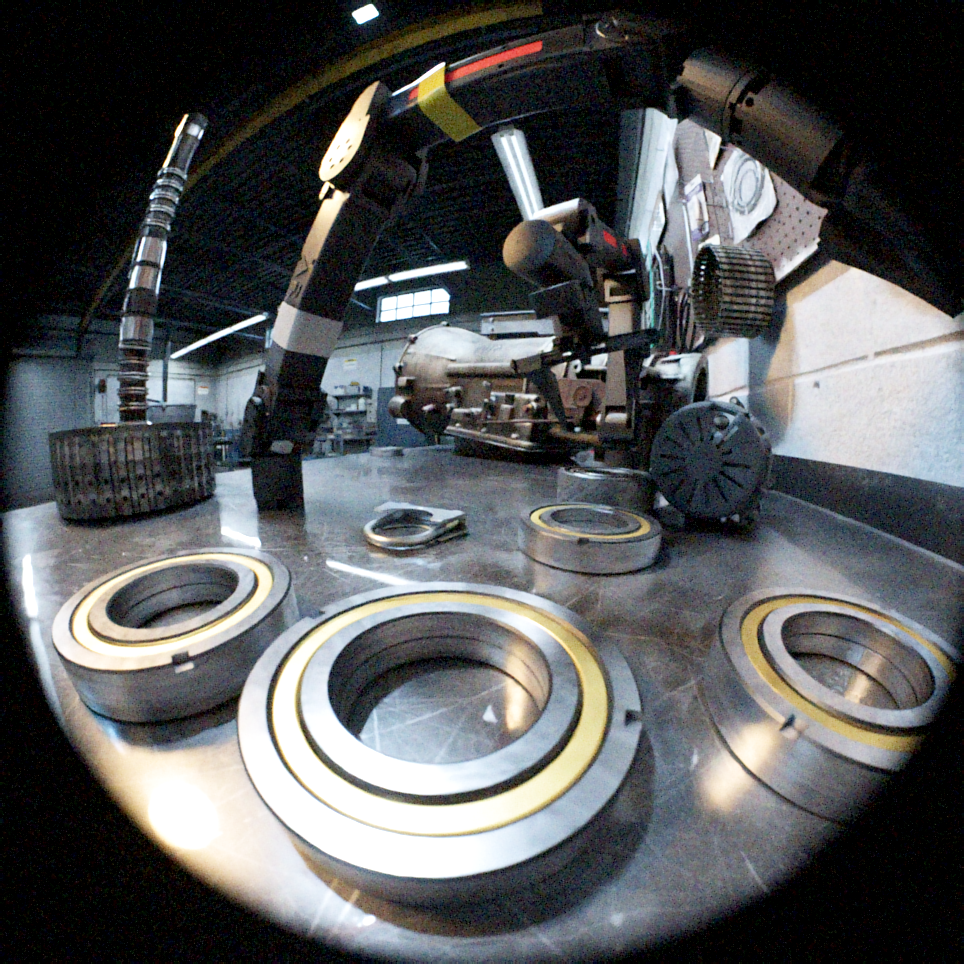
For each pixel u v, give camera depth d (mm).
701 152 558
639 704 65
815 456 381
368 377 6129
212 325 6584
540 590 172
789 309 417
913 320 162
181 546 181
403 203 234
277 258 4212
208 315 5879
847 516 289
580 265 298
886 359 218
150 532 195
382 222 238
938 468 152
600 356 700
